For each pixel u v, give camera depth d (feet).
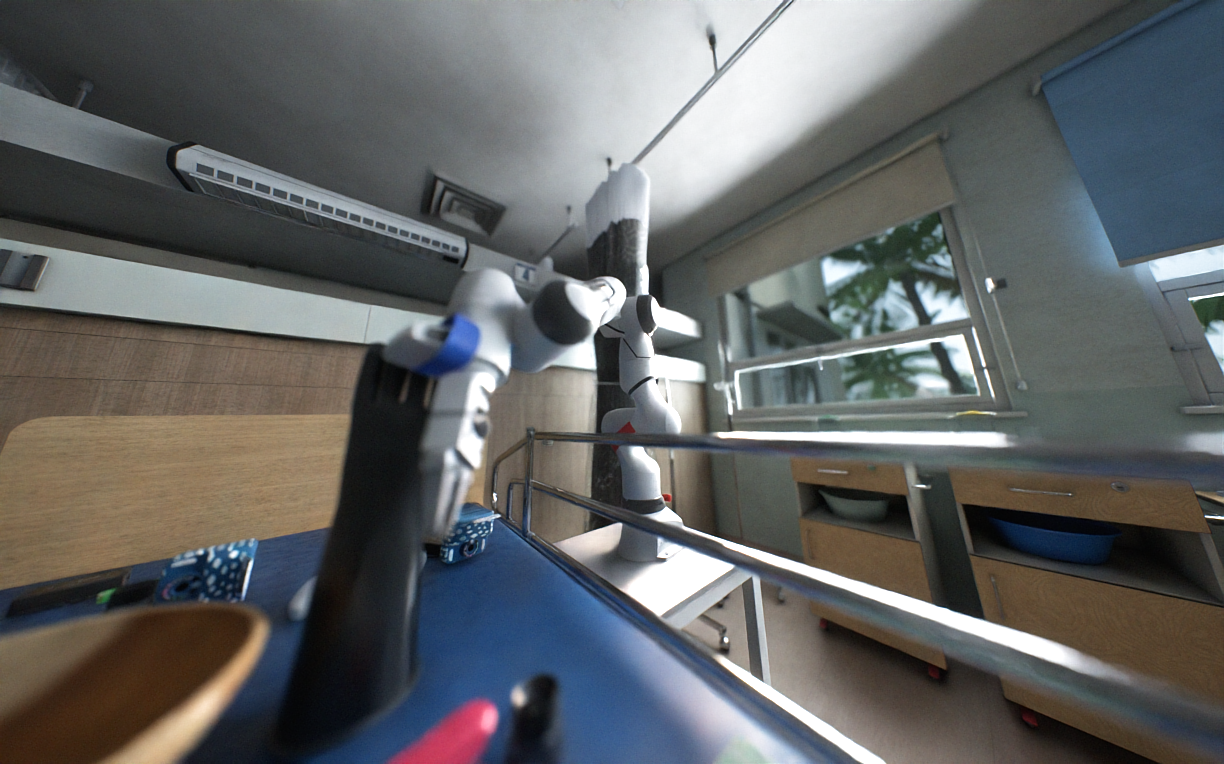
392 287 5.001
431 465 0.870
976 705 3.274
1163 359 3.530
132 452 2.334
